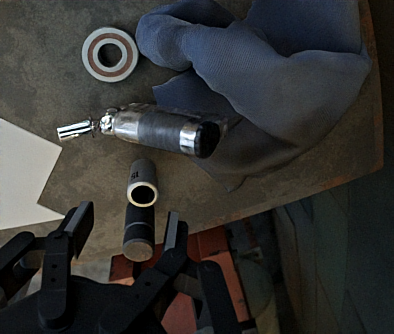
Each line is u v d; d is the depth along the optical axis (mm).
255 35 143
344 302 535
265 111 168
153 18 188
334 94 161
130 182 244
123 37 202
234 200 275
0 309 143
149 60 219
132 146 261
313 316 936
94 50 210
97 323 127
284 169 248
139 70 224
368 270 387
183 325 372
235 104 174
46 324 124
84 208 205
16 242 176
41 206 312
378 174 295
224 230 434
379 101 200
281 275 1606
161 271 151
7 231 342
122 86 233
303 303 1108
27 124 264
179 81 212
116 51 219
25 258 180
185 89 213
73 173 285
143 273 144
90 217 213
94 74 219
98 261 1737
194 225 303
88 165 278
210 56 147
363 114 206
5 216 328
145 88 231
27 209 317
